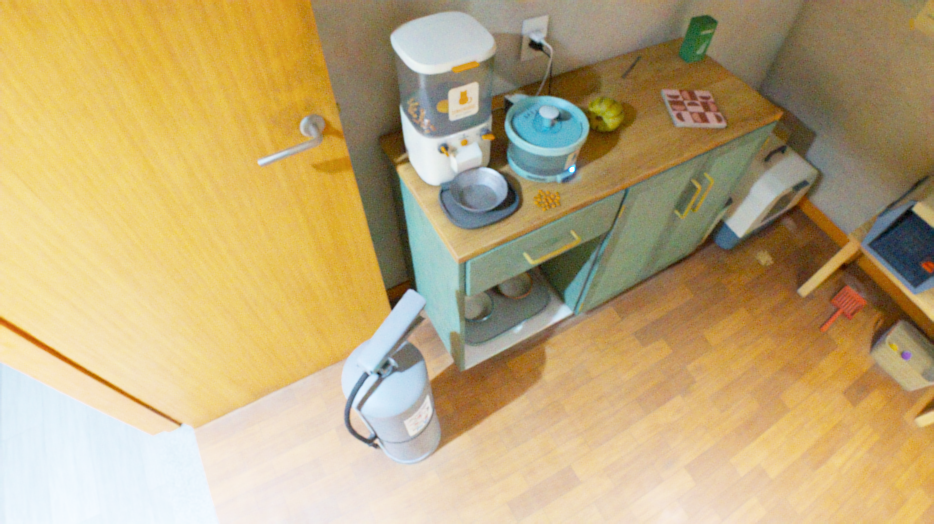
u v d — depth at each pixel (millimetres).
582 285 1575
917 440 1507
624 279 1690
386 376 1060
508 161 1165
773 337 1757
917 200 1277
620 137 1217
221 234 1009
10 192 691
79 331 994
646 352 1740
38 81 600
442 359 1742
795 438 1541
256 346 1400
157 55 668
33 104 618
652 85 1342
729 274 1919
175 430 1597
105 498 1460
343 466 1537
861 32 1545
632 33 1381
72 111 658
